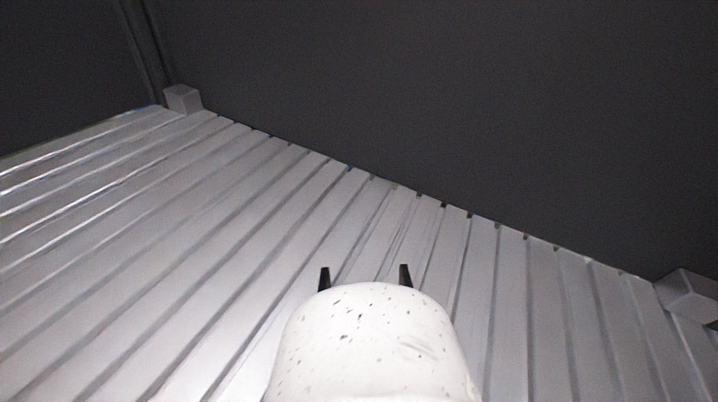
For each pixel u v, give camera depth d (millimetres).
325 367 85
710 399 242
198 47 416
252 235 318
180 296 248
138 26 389
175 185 347
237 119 473
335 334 94
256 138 446
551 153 296
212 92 460
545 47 247
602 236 325
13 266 250
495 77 277
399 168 390
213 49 406
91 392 199
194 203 330
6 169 331
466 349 246
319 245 316
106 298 239
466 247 338
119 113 443
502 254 333
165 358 213
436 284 291
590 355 257
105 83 412
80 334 217
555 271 325
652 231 298
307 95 384
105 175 344
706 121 231
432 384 80
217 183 359
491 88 284
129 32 403
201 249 286
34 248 263
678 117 237
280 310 251
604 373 247
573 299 299
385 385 77
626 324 286
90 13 368
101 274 253
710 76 215
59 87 368
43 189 316
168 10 399
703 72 216
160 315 234
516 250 341
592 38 231
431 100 316
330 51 333
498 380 231
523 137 298
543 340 262
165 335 224
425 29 278
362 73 332
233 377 209
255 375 212
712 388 249
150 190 344
